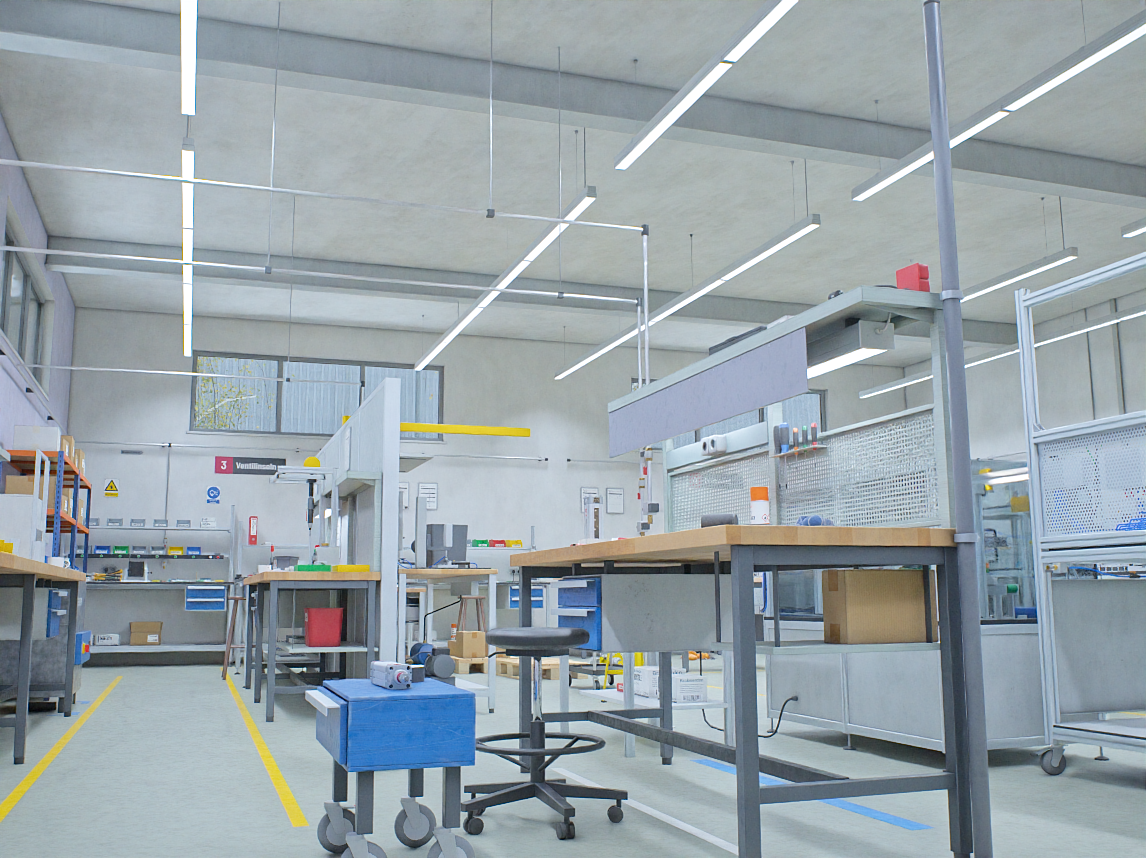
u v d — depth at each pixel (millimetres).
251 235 9968
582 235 10037
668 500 4878
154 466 12372
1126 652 4554
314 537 10488
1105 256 10701
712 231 9944
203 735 5773
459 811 2750
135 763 4781
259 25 6301
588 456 14101
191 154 6643
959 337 3057
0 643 6823
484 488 13590
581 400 14183
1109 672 4509
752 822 2710
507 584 12734
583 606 4308
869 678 4984
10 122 7541
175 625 12196
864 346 3265
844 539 2905
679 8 6154
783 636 5723
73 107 7325
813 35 6455
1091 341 12540
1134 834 3229
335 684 3063
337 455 9077
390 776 4435
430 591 8778
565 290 11494
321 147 8032
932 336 3156
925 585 3054
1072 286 4335
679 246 10366
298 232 9898
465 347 13779
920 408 3204
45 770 4574
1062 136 7882
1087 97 7257
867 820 3497
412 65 6584
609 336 13932
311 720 6488
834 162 7599
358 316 12868
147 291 11752
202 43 6188
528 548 13273
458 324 10899
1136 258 4037
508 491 13685
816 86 7108
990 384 14135
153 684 9228
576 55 6689
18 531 6276
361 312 12689
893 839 3218
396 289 10901
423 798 3943
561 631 3461
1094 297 12187
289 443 12899
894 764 4654
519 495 13723
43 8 5930
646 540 3277
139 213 9369
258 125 7645
